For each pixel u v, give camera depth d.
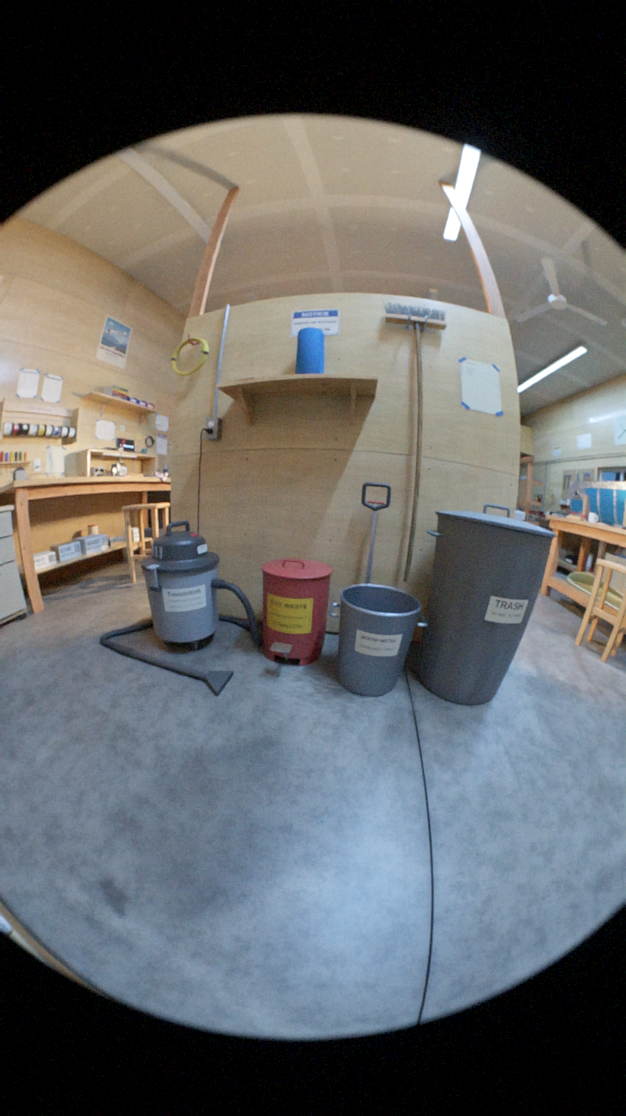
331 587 1.333
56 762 0.459
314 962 0.129
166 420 3.112
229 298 2.380
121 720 0.703
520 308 1.463
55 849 0.220
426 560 1.191
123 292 1.506
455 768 0.588
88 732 0.612
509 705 0.804
